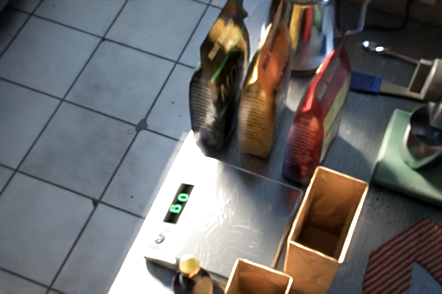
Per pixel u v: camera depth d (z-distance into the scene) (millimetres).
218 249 936
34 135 2105
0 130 2115
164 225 976
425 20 1215
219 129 1015
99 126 2122
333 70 892
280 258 980
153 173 2029
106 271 1864
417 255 978
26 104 2169
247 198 978
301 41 1083
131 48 2294
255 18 1231
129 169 2037
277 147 1082
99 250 1897
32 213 1961
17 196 1991
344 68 912
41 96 2185
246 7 2390
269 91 911
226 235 947
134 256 984
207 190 985
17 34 2328
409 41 1199
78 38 2316
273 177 1053
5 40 2312
